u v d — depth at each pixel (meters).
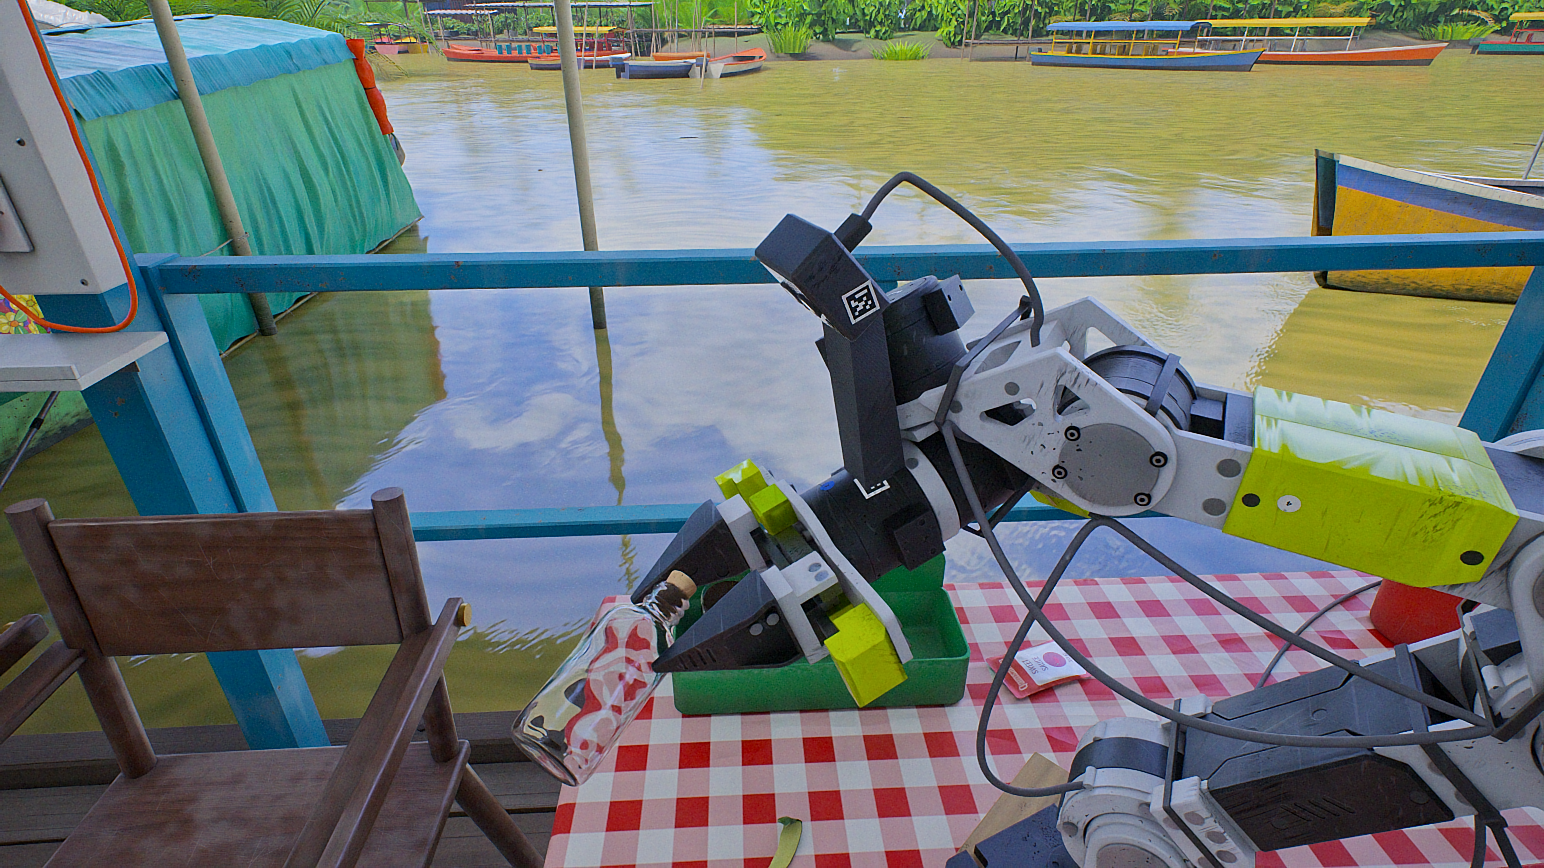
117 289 0.979
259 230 4.886
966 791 0.588
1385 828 0.325
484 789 0.871
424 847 0.729
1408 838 0.556
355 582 0.730
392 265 1.047
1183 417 0.310
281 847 0.731
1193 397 0.335
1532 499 0.267
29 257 0.869
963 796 0.584
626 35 45.424
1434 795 0.311
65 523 0.693
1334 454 0.284
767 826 0.563
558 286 1.072
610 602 0.779
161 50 4.549
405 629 0.745
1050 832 0.539
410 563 0.722
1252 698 0.389
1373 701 0.335
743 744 0.627
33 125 0.816
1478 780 0.302
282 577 0.724
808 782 0.595
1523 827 0.564
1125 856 0.388
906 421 0.353
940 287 0.344
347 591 0.733
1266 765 0.349
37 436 3.552
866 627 0.306
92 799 1.427
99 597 0.722
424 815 0.758
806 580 0.328
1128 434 0.297
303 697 1.358
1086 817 0.407
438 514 1.282
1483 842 0.375
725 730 0.639
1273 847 0.355
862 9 38.884
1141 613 0.762
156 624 0.737
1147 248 1.091
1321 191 5.406
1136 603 0.775
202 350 1.113
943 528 0.362
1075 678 0.680
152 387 1.031
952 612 0.684
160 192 4.120
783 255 0.299
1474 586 0.273
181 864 0.718
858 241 0.314
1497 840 0.297
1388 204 5.144
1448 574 0.272
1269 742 0.287
